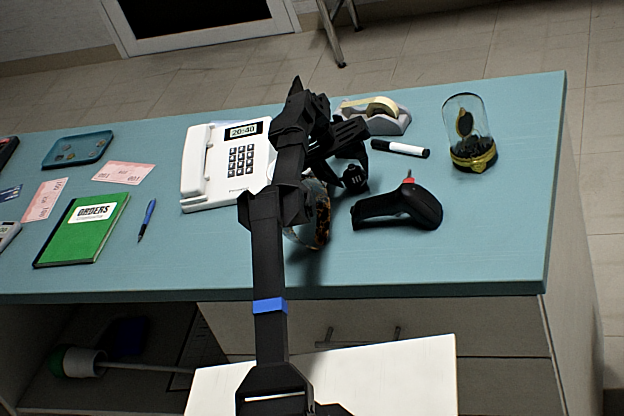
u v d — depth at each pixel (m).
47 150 2.234
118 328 2.253
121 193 1.933
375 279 1.488
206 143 1.871
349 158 1.786
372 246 1.556
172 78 4.430
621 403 2.200
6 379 2.156
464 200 1.575
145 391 2.079
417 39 3.958
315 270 1.554
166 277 1.672
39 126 4.478
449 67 3.688
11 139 2.286
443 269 1.456
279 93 3.968
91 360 2.122
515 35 3.722
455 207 1.568
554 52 3.528
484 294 1.426
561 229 1.667
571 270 1.760
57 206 2.003
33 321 2.256
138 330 2.223
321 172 1.630
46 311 2.303
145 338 2.224
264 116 2.027
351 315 1.554
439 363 1.295
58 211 1.984
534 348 1.483
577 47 3.504
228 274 1.621
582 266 1.930
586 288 1.972
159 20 4.575
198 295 1.630
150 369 2.093
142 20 4.604
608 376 2.273
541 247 1.425
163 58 4.650
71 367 2.135
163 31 4.615
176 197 1.877
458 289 1.435
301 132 1.449
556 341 1.522
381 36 4.086
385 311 1.522
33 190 2.095
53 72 4.965
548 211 1.486
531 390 1.558
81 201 1.959
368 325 1.559
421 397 1.257
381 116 1.782
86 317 2.367
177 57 4.605
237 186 1.789
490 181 1.594
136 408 2.044
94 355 2.127
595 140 3.023
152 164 2.014
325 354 1.380
